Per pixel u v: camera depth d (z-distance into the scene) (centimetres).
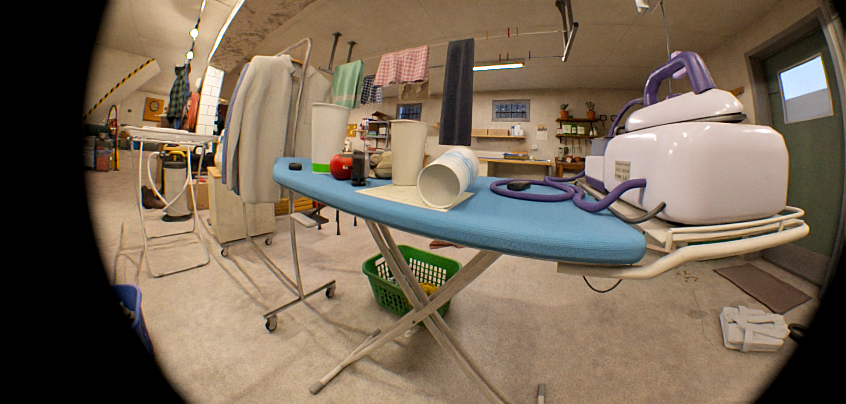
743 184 11.4
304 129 88.8
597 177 39.5
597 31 169.6
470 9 160.9
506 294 111.0
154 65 127.7
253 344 38.3
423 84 182.9
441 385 48.9
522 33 192.3
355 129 486.8
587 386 42.9
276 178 35.1
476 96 408.5
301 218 30.8
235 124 54.1
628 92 312.7
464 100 126.0
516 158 314.4
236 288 62.7
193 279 47.1
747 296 46.1
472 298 106.7
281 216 179.6
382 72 151.7
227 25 102.9
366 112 508.6
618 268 15.5
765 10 56.2
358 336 66.5
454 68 132.3
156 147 264.5
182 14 82.4
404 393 43.1
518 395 44.4
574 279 123.0
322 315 72.6
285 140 81.9
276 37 181.6
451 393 45.6
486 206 27.4
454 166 25.9
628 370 44.2
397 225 23.0
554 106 356.1
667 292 86.2
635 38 165.9
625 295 95.6
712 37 120.9
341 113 43.5
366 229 193.8
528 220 21.9
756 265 64.9
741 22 84.1
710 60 144.5
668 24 130.5
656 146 19.2
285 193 81.5
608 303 91.9
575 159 324.7
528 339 73.9
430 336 74.8
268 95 69.1
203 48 156.3
